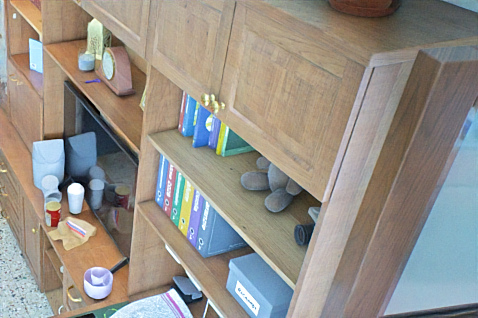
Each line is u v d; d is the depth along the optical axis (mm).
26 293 3595
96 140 2809
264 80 1393
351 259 996
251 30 1410
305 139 1302
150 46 1887
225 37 1502
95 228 2976
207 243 1984
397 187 885
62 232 2996
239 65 1478
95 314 2478
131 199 2549
